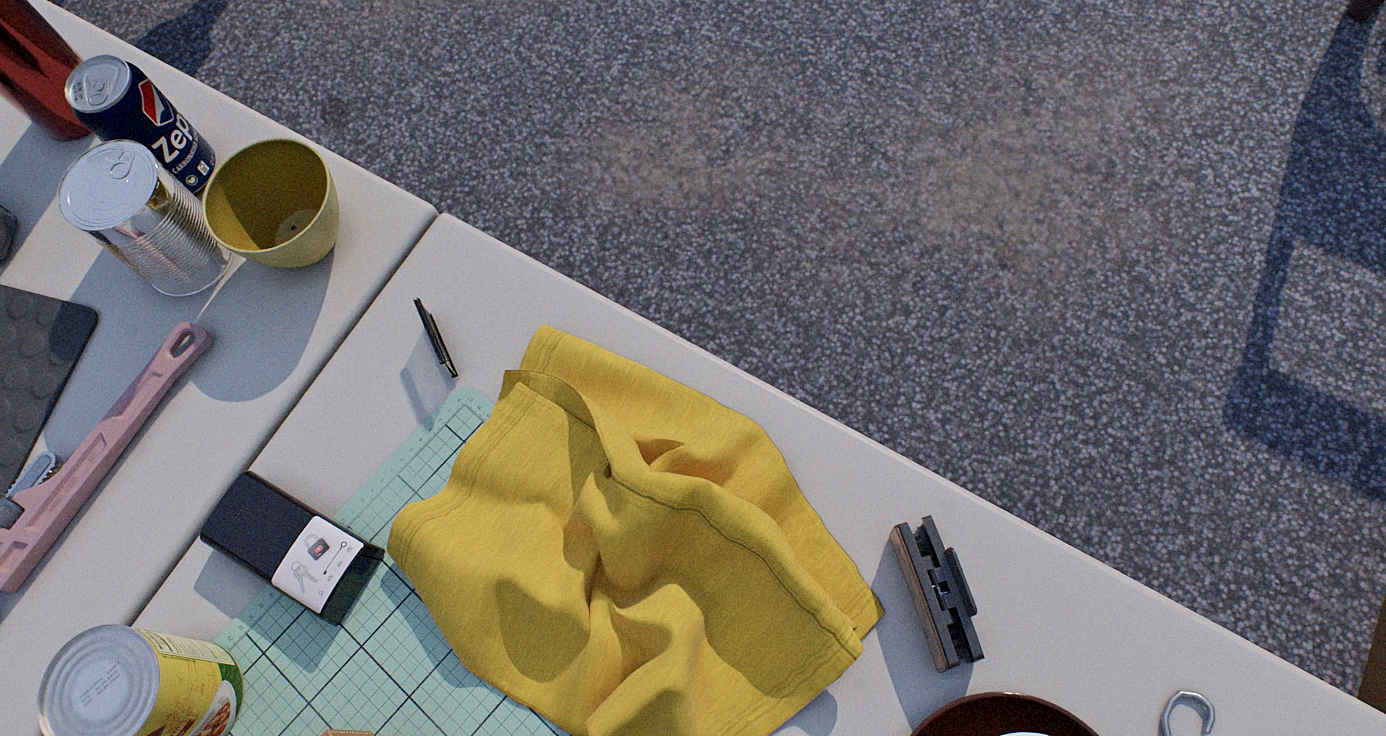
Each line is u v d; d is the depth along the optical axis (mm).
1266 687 603
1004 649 626
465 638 636
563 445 685
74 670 573
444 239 776
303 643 667
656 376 708
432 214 791
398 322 753
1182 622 621
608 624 628
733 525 608
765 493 657
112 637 579
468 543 655
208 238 755
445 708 643
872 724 617
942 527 658
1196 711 602
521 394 706
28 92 785
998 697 596
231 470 722
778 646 623
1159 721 602
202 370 754
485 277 760
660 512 610
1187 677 609
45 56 776
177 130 762
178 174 784
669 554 645
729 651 634
